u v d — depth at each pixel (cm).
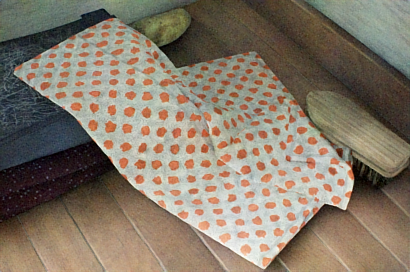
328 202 75.0
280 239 71.4
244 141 78.7
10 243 71.8
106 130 74.4
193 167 78.4
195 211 73.6
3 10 91.7
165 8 107.7
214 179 77.9
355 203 76.1
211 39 100.0
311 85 92.0
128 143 75.4
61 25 98.8
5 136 73.5
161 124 76.0
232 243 71.0
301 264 69.9
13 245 71.6
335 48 90.7
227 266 69.8
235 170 79.0
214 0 108.6
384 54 85.2
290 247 71.6
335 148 78.1
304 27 95.3
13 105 76.7
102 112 74.4
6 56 83.8
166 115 75.9
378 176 77.3
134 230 73.4
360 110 80.1
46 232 73.0
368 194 77.1
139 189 75.6
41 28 97.1
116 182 78.7
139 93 76.0
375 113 87.7
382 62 84.5
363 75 87.5
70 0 96.9
